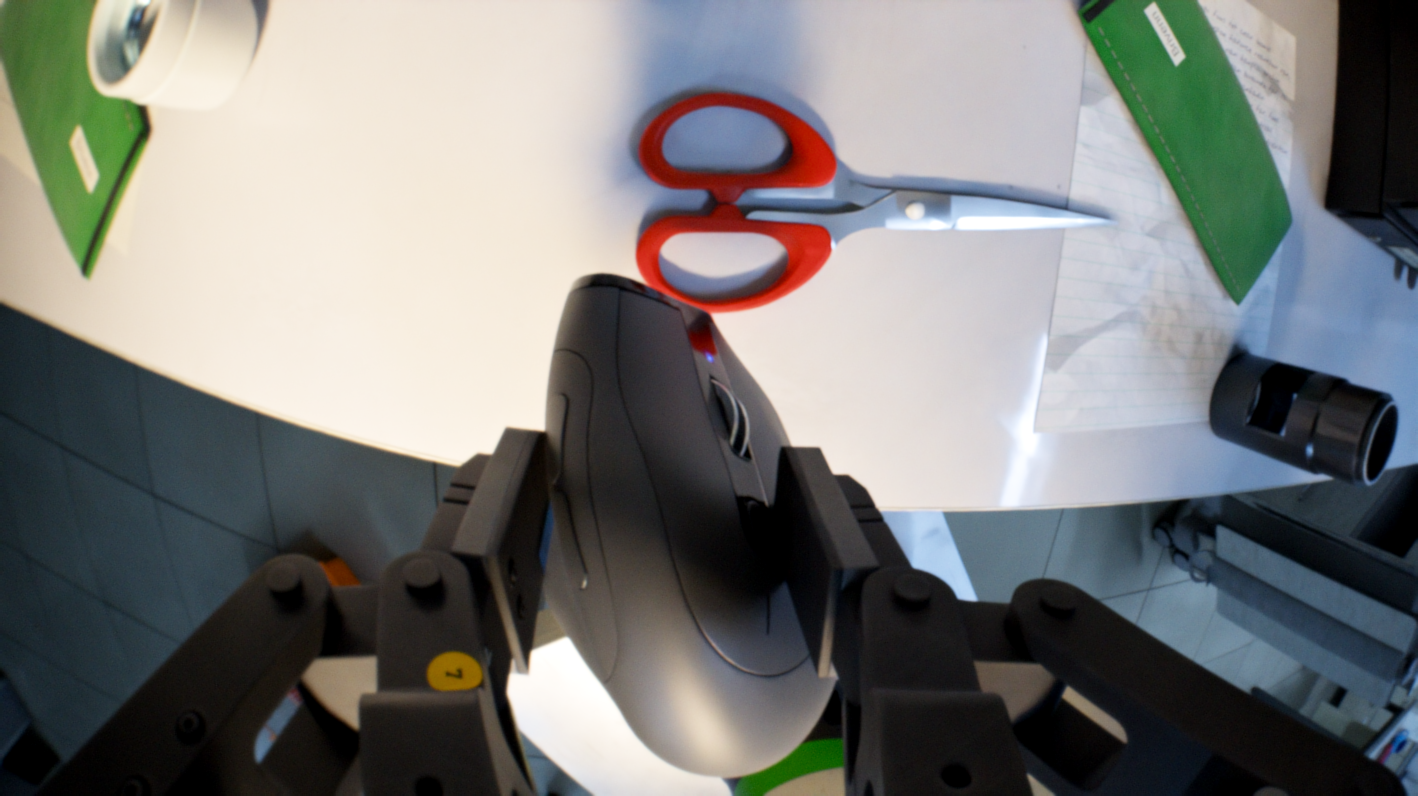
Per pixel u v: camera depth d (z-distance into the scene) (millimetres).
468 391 147
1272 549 1141
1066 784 60
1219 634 1938
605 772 328
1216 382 307
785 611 91
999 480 248
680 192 174
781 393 199
